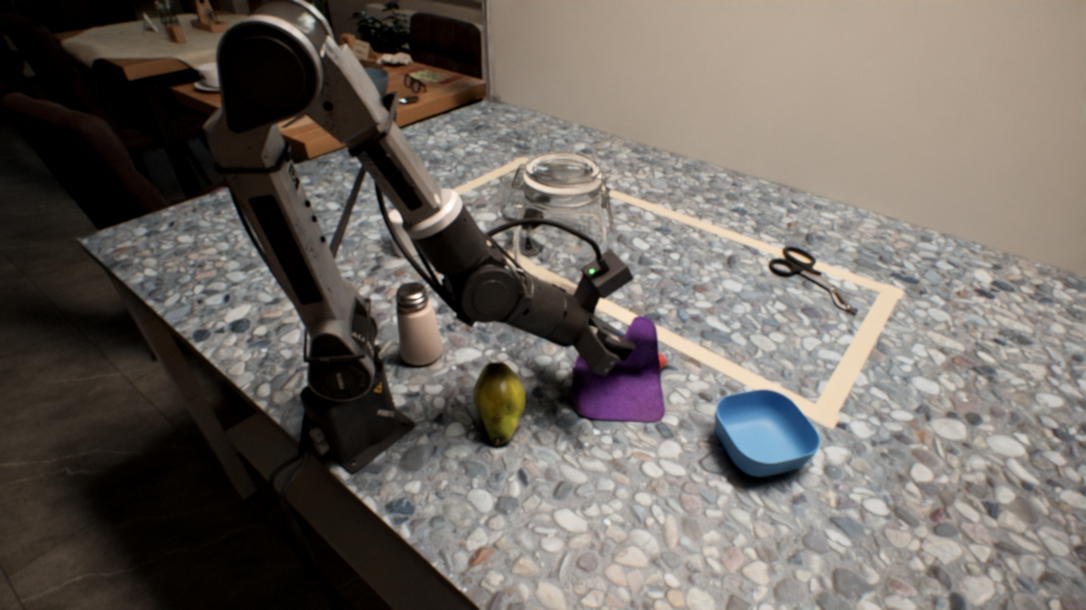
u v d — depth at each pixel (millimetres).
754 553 537
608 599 499
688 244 987
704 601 500
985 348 783
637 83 1284
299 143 1447
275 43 349
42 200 2699
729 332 798
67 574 1289
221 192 1102
